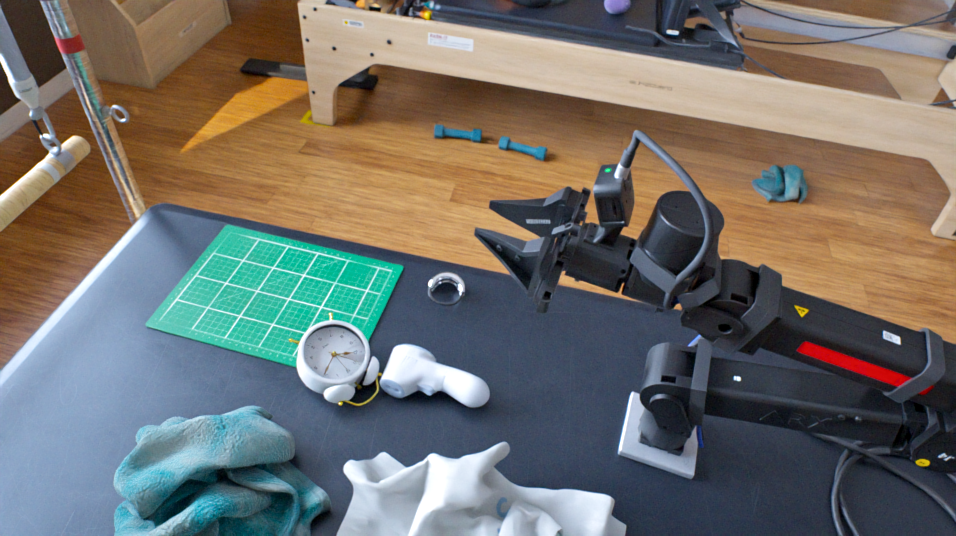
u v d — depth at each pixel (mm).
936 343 568
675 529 709
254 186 2089
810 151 2488
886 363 561
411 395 809
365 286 931
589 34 1954
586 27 1951
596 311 933
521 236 2009
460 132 2334
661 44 1963
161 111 2360
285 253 967
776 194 2260
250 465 668
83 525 664
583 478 745
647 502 729
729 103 1982
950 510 739
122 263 932
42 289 1716
